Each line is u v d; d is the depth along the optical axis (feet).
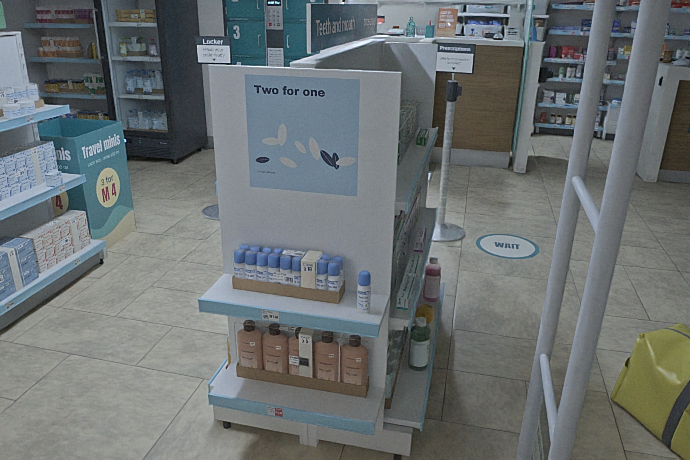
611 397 6.689
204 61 11.283
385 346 5.228
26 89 8.571
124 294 9.005
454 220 12.289
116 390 6.785
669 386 5.785
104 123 10.768
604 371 7.274
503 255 10.614
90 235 10.089
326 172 4.712
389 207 4.696
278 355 5.333
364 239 4.863
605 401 6.716
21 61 8.855
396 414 5.772
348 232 4.875
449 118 10.631
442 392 6.857
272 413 5.159
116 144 10.585
